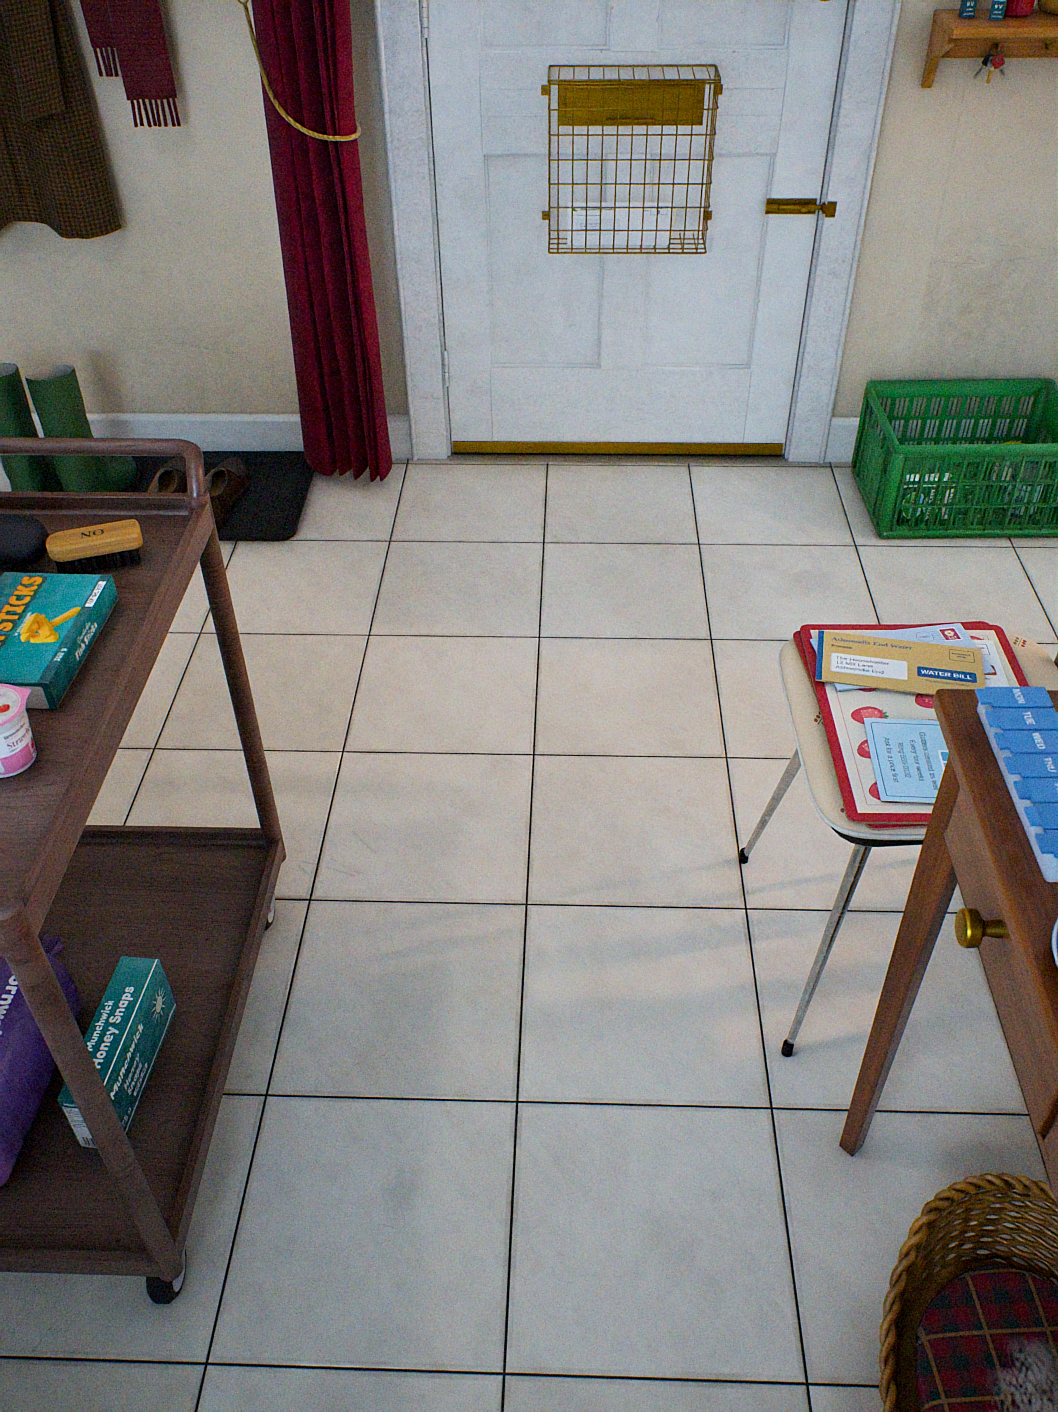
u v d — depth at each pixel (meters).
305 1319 1.465
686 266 2.739
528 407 2.970
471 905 1.951
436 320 2.809
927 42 2.412
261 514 2.850
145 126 2.569
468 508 2.872
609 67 2.464
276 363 2.914
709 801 2.123
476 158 2.590
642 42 2.432
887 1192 1.578
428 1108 1.677
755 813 2.100
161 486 2.921
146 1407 1.393
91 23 2.395
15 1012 1.514
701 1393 1.397
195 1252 1.528
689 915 1.930
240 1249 1.531
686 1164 1.610
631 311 2.800
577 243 2.624
